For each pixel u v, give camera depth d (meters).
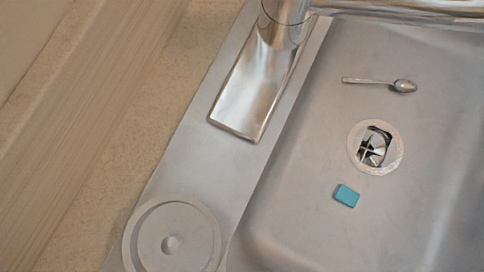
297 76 0.268
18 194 0.182
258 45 0.261
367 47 0.489
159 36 0.257
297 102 0.436
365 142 0.506
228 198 0.246
